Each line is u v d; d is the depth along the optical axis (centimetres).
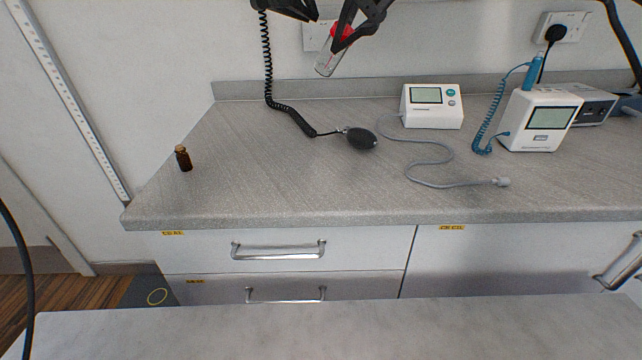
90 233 125.2
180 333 44.7
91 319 47.1
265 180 51.9
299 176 52.7
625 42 19.0
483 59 82.3
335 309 47.3
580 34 75.6
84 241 128.3
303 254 48.1
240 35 78.2
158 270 139.7
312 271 56.6
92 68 83.4
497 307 46.9
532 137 55.3
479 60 82.5
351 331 44.3
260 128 70.6
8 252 132.8
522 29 77.8
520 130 54.6
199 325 45.7
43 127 94.7
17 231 21.6
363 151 59.8
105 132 95.8
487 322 44.9
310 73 84.4
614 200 44.9
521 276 57.4
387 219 44.9
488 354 41.2
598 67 83.9
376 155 58.3
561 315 45.6
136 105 90.2
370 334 43.8
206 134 68.5
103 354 42.6
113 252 133.0
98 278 140.4
